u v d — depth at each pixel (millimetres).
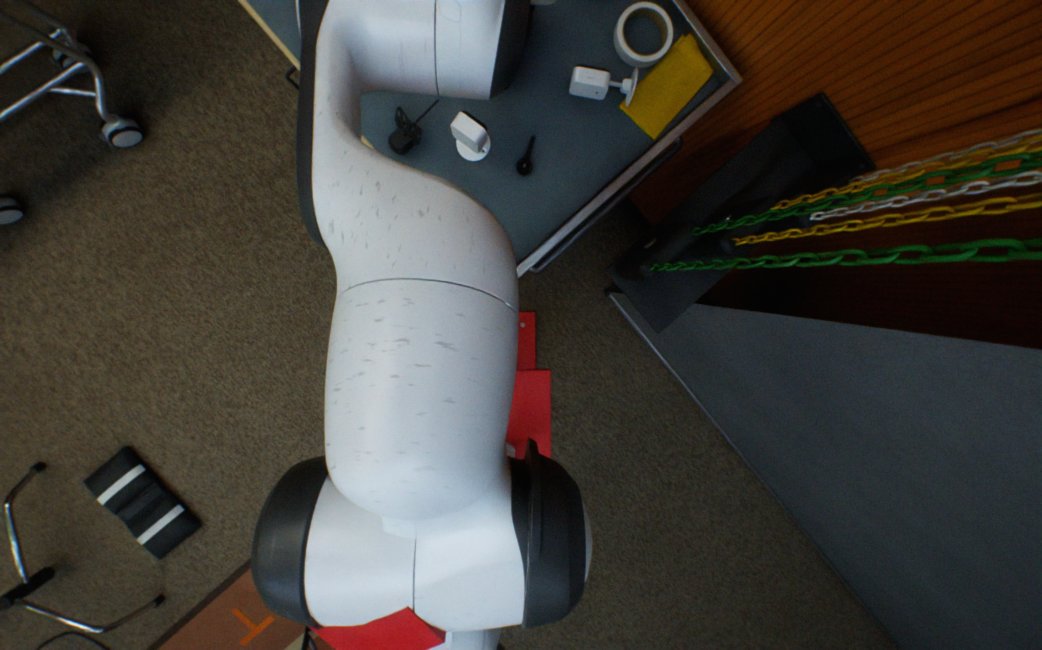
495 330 233
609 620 1868
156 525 1641
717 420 1691
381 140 771
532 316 1712
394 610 248
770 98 778
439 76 354
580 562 263
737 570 1885
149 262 1613
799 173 792
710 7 744
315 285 1660
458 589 247
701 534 1858
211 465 1698
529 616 256
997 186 411
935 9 489
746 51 748
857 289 948
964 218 635
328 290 1665
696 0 757
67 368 1629
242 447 1699
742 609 1905
